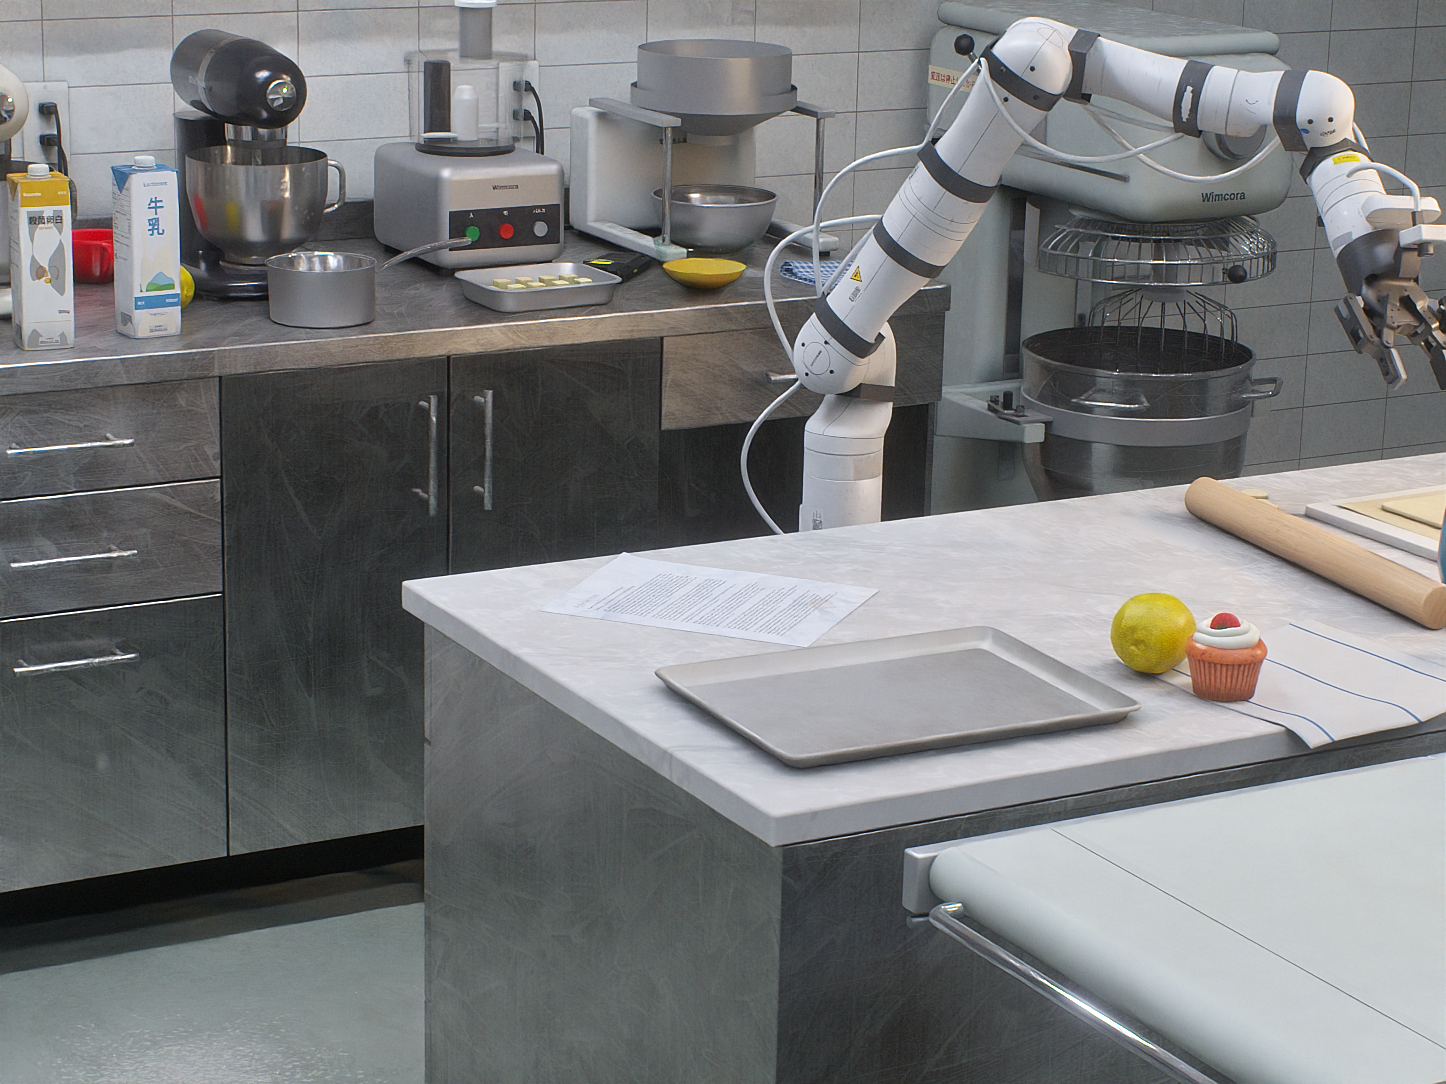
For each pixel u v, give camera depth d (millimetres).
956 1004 2823
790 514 5366
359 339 4443
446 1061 3367
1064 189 5215
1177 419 5196
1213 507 3557
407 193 4902
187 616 4433
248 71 4581
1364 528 3558
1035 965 2855
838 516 3823
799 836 2697
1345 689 3034
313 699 4556
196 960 4533
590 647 3106
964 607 3264
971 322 5535
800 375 3794
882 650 3092
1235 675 2973
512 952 3191
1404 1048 2188
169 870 4856
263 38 5013
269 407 4417
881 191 5618
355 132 5124
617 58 5312
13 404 4242
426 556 4587
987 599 3293
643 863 2919
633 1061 2981
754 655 3035
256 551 4459
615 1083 3019
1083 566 3419
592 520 4702
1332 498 3717
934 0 5576
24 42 4836
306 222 4666
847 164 5571
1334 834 2579
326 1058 4234
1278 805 2640
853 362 3752
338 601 4537
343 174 4758
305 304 4464
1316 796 2663
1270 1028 2214
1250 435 6142
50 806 4404
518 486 4630
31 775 4380
